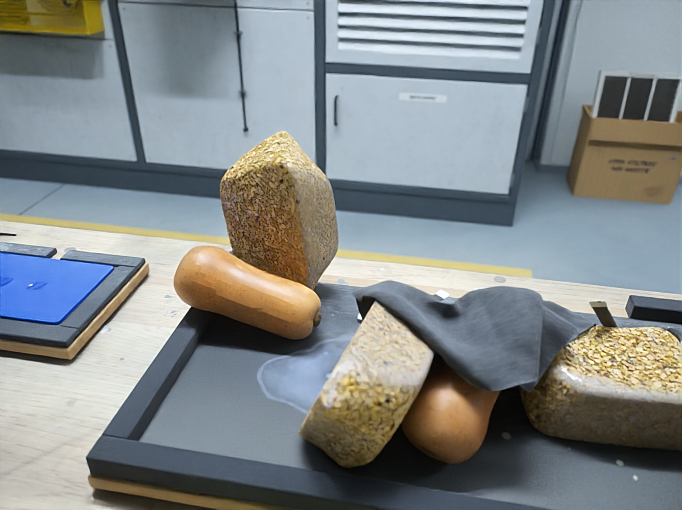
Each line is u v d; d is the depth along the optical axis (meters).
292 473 0.371
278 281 0.493
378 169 2.628
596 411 0.395
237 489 0.367
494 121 2.423
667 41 2.866
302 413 0.434
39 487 0.398
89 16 2.399
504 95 2.361
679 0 2.782
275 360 0.485
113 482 0.385
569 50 2.980
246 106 2.587
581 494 0.378
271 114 2.586
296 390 0.455
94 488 0.398
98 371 0.498
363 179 2.667
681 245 2.540
